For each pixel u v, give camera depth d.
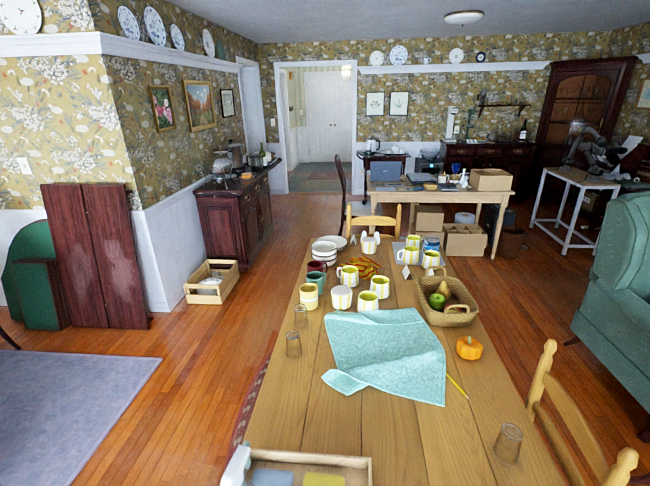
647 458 1.604
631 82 4.201
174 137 2.810
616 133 4.432
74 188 2.293
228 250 3.247
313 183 6.588
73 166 2.318
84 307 2.543
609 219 1.894
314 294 1.483
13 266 2.471
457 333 1.348
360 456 0.902
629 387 1.714
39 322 2.562
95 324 2.575
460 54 4.814
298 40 4.811
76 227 2.370
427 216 3.436
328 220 4.670
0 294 2.867
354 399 1.069
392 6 2.991
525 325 2.520
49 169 2.344
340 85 7.778
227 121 3.927
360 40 4.860
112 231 2.353
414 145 5.386
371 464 0.839
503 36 4.687
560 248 3.711
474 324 1.397
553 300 2.810
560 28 4.304
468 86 4.981
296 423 0.996
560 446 0.909
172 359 2.270
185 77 2.969
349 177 6.958
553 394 0.950
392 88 5.083
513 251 3.467
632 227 1.709
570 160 3.703
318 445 0.932
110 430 1.796
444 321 1.360
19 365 2.237
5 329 2.603
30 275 2.475
